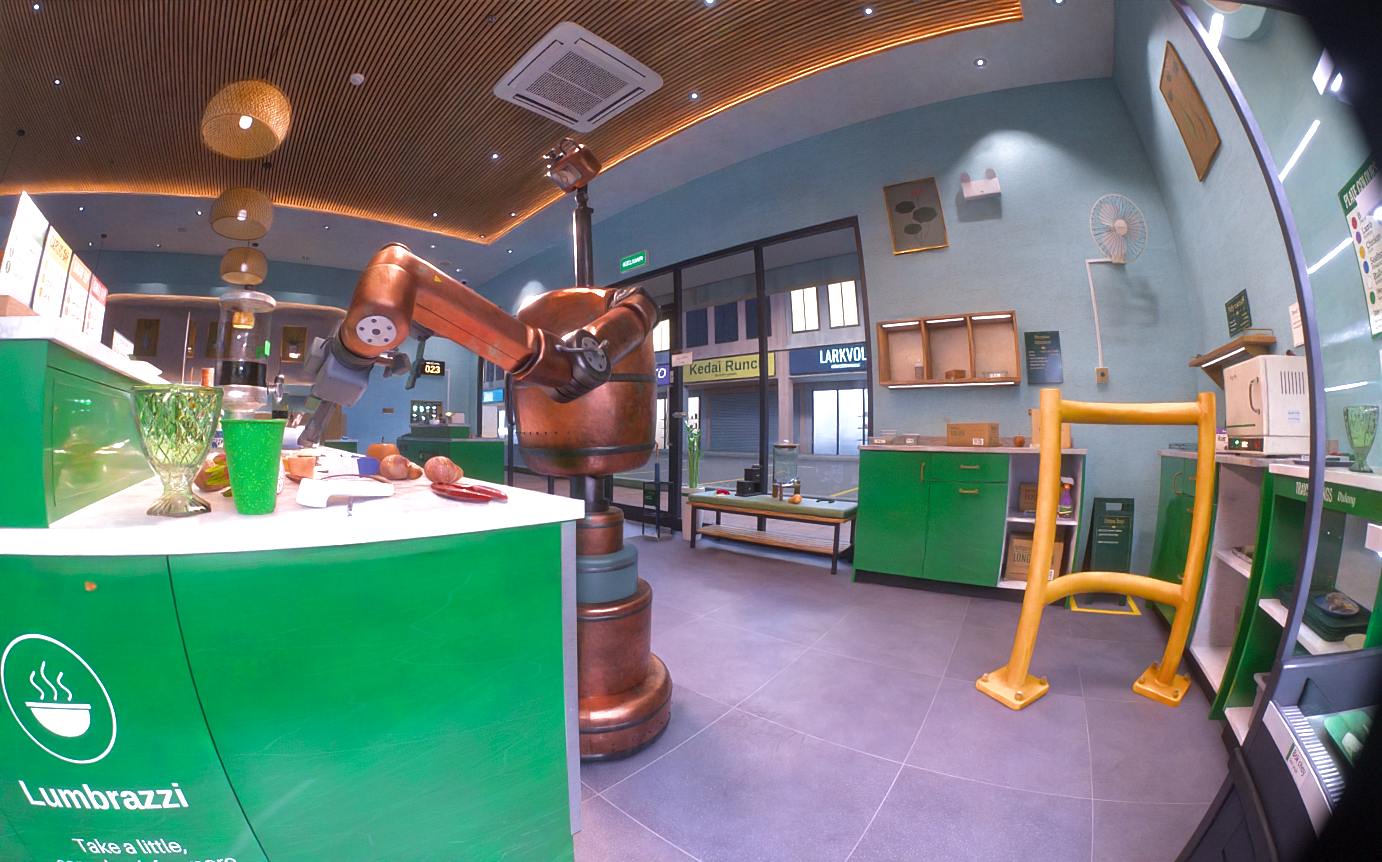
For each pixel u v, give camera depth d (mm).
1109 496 1698
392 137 3249
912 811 722
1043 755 720
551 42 2289
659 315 1055
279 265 5390
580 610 1126
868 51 2086
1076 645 1210
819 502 3089
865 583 2524
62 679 183
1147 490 1488
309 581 400
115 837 162
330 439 5097
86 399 300
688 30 2199
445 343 7356
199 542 316
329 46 1971
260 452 405
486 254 6103
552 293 1131
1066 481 1705
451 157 3696
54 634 188
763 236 3589
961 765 826
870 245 2907
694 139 3416
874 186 2823
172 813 233
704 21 2102
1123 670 893
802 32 2063
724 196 3862
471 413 7595
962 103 2170
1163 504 1186
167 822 224
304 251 5221
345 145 3194
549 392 759
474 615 532
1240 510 566
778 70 2497
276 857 307
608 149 3723
